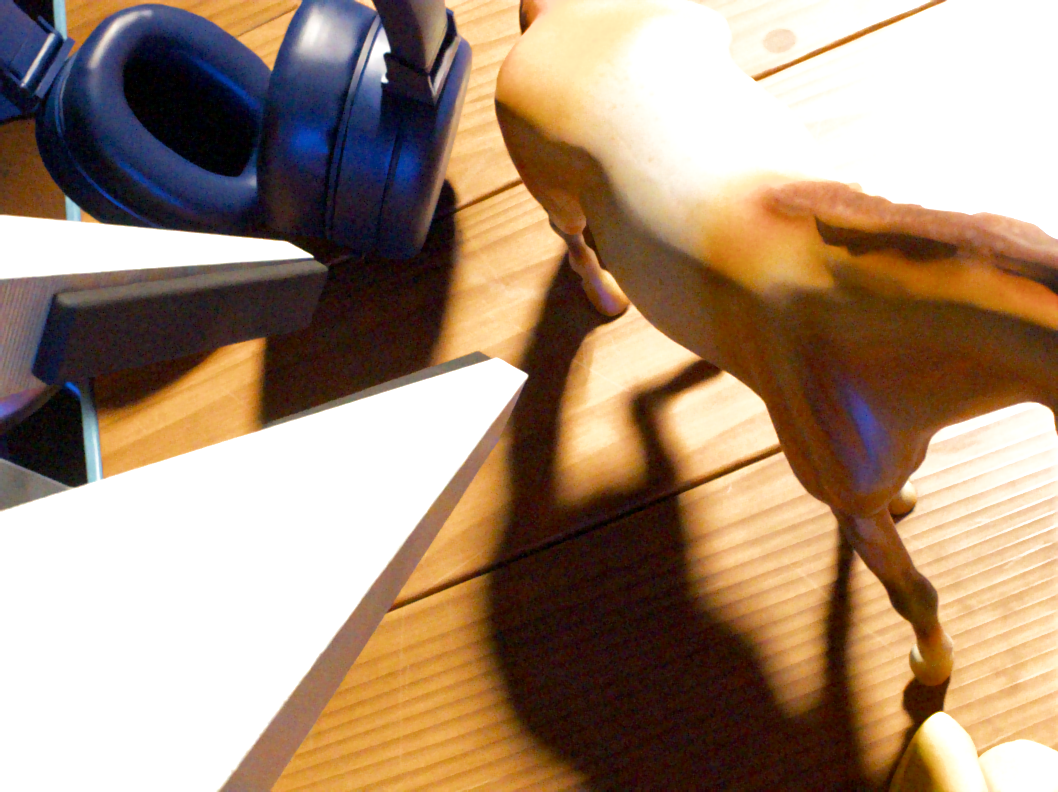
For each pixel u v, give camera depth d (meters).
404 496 0.063
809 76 0.371
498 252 0.374
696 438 0.322
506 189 0.388
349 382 0.368
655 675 0.295
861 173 0.347
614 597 0.308
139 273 0.078
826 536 0.298
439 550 0.330
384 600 0.063
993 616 0.276
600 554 0.315
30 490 0.533
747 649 0.291
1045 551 0.279
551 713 0.298
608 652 0.301
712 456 0.318
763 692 0.284
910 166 0.343
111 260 0.077
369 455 0.066
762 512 0.307
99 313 0.073
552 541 0.322
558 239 0.369
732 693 0.287
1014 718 0.264
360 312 0.380
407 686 0.313
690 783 0.279
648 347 0.341
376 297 0.381
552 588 0.314
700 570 0.304
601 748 0.290
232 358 0.387
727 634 0.294
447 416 0.078
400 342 0.369
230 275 0.087
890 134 0.351
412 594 0.326
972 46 0.357
